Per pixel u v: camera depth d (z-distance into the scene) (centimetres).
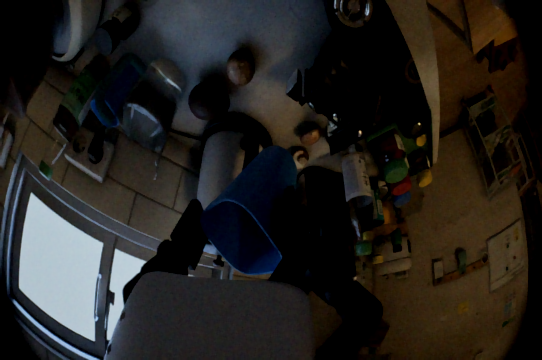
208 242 26.2
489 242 50.9
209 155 32.1
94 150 20.5
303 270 7.2
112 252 27.2
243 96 30.2
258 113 33.3
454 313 62.8
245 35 21.0
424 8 10.9
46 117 12.6
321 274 7.2
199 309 5.4
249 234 16.7
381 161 33.3
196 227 12.6
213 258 44.3
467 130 85.2
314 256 8.1
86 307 17.8
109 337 21.3
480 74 48.5
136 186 31.5
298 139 38.3
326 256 7.9
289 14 18.2
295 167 17.8
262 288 6.1
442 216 102.9
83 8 6.6
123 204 28.4
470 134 80.5
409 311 100.9
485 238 56.5
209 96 25.0
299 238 8.7
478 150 75.8
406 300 107.6
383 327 106.5
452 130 105.4
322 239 39.3
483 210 64.1
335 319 75.9
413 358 76.3
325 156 42.1
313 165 45.7
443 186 108.0
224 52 23.2
